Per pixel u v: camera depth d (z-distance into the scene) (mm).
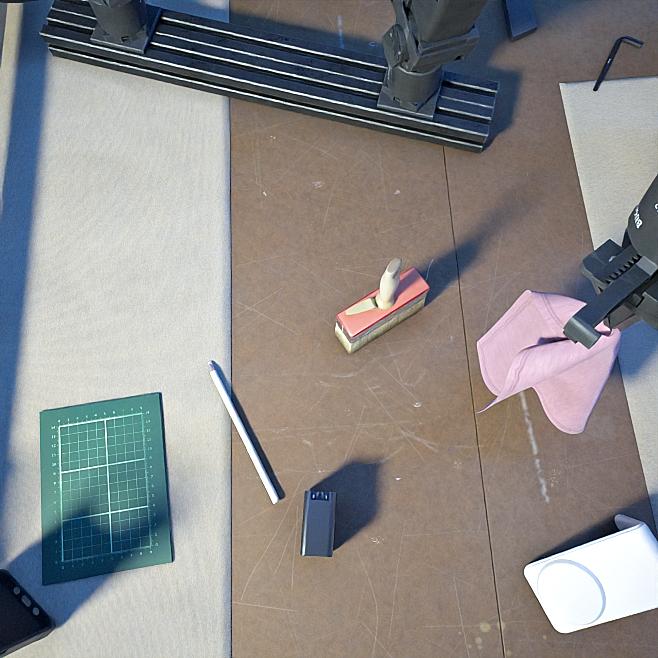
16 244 717
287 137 761
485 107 724
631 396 666
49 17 761
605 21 811
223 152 754
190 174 745
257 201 736
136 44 743
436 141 749
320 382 672
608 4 818
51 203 733
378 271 710
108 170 746
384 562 618
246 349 683
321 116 761
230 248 717
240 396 667
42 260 712
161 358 679
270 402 665
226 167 748
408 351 682
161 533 623
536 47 799
